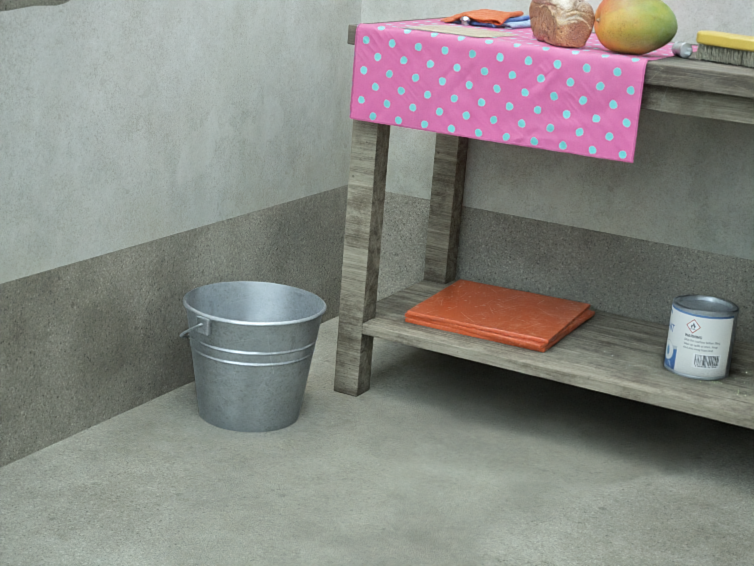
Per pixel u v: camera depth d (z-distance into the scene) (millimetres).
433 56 2617
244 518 2304
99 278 2569
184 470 2475
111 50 2468
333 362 3119
